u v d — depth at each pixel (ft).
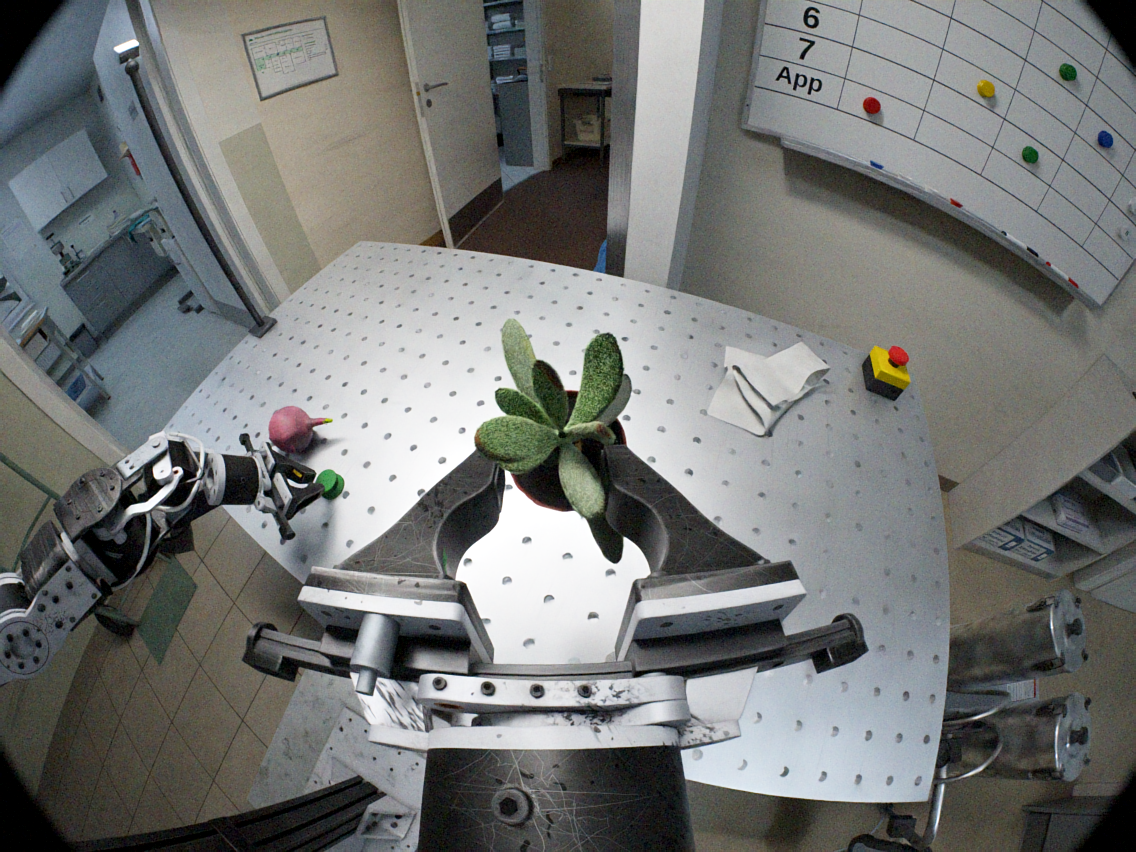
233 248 3.963
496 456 0.327
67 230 4.630
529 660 1.098
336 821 0.820
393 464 1.554
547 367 0.373
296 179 4.044
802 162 2.219
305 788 1.177
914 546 1.243
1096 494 2.058
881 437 1.591
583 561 1.308
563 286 2.316
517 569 1.291
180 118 2.142
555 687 0.196
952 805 1.442
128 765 1.398
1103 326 1.278
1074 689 1.533
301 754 1.302
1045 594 2.543
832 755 0.806
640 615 0.239
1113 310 1.125
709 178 2.687
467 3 4.421
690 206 2.666
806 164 2.215
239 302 5.225
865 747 0.795
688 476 1.549
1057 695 1.632
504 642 1.134
